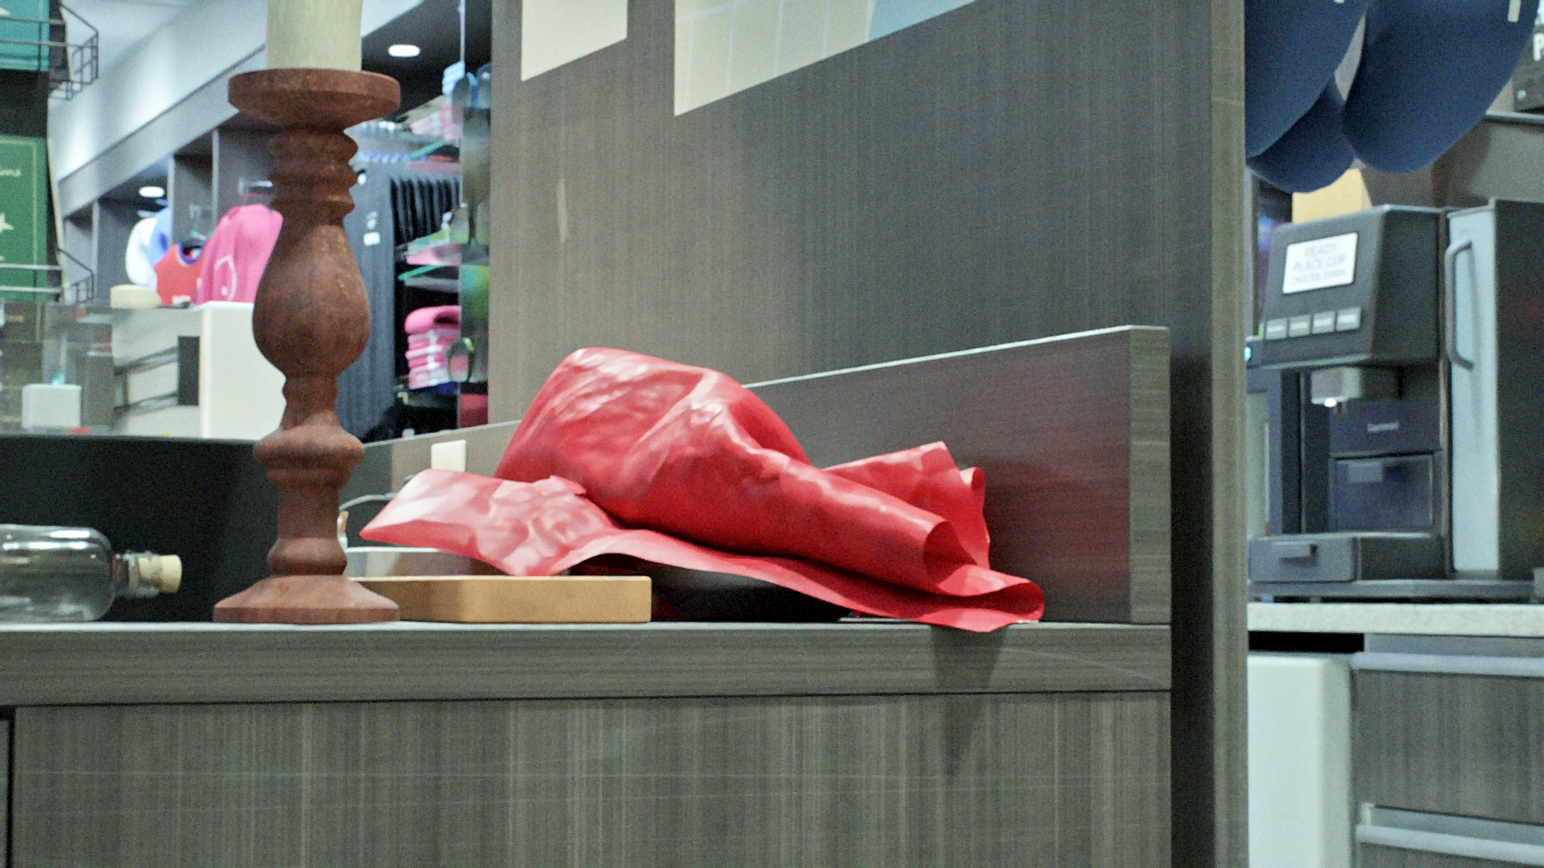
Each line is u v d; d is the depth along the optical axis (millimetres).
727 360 1799
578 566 1385
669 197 1893
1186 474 1320
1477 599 3934
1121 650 1273
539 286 2115
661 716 1181
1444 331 3490
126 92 10190
